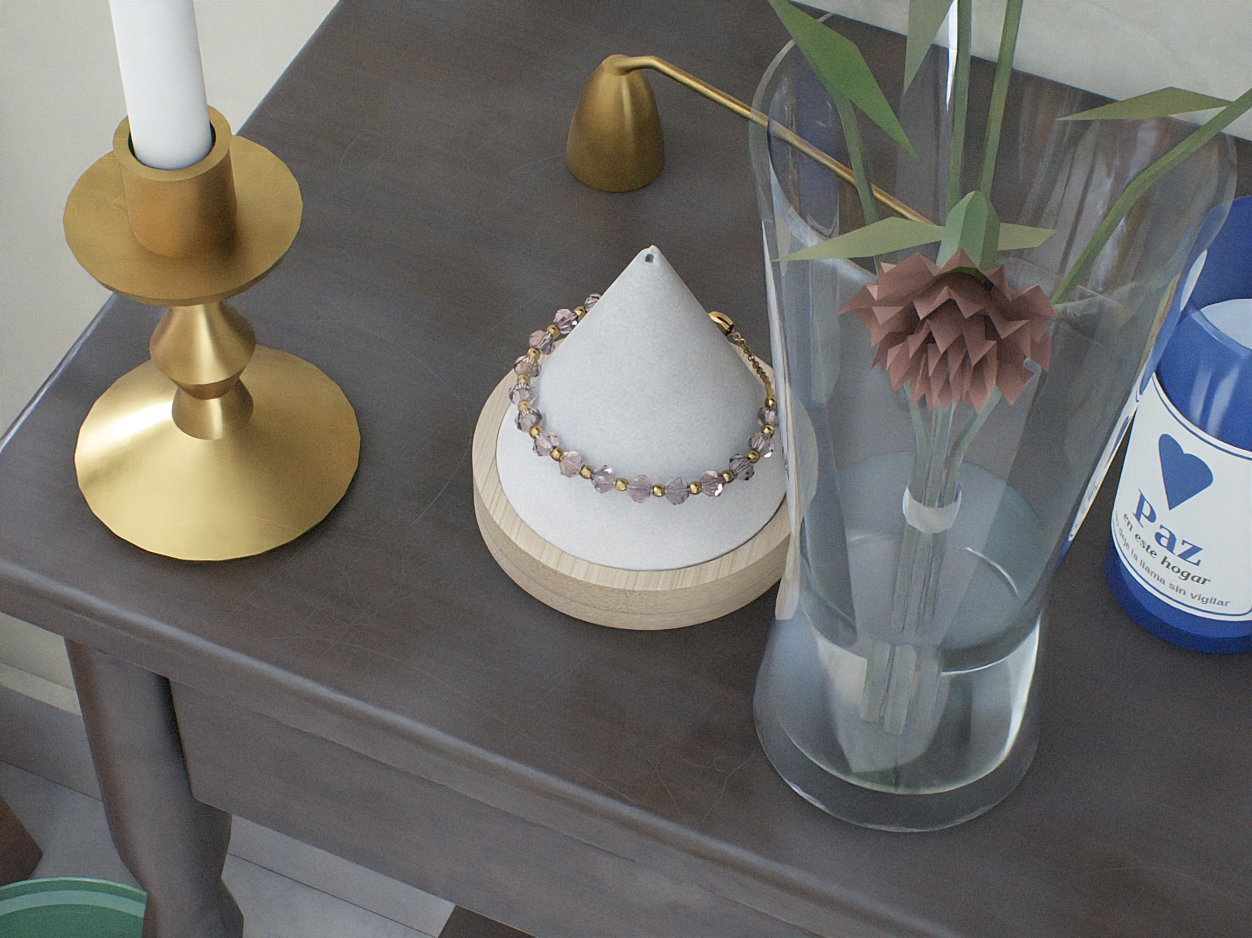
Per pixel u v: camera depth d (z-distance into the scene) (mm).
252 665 771
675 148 904
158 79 687
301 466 800
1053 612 787
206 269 727
